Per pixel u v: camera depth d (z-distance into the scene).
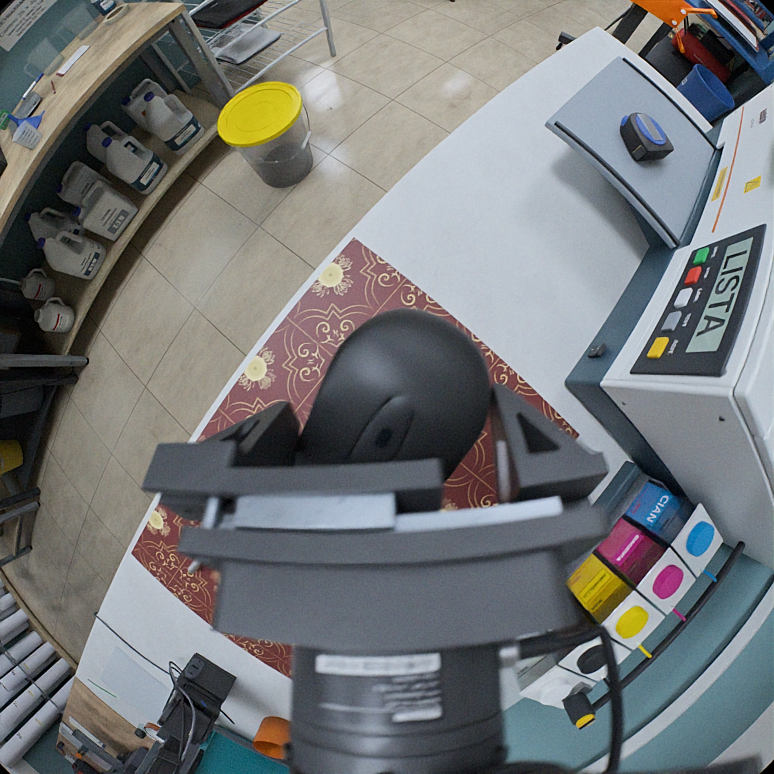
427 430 0.112
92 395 1.317
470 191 0.411
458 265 0.417
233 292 1.280
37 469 1.353
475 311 0.420
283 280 1.274
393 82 1.215
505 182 0.409
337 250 0.419
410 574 0.063
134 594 0.455
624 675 0.333
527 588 0.057
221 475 0.080
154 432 1.317
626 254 0.410
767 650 0.144
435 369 0.112
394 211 0.415
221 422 0.429
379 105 1.225
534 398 0.420
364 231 0.417
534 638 0.079
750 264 0.162
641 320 0.311
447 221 0.414
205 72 0.756
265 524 0.073
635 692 0.288
